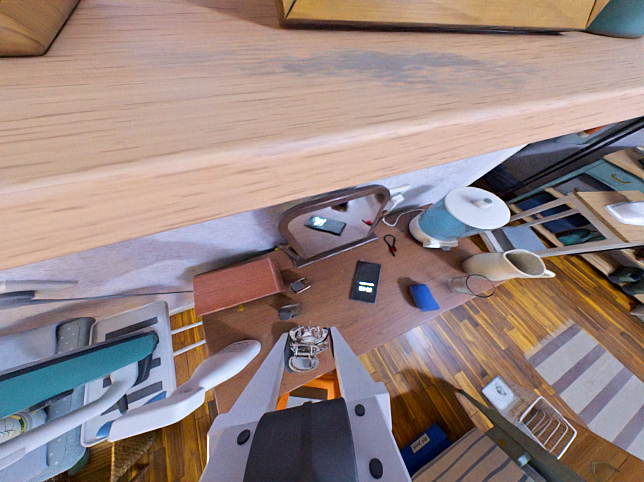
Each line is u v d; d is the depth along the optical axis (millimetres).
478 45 72
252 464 69
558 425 855
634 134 1189
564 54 74
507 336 1200
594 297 1389
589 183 1266
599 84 57
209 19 64
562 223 1489
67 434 321
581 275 1482
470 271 518
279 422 83
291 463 69
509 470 620
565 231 1616
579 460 777
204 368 293
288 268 517
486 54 66
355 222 384
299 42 57
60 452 309
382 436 86
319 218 296
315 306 469
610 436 973
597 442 811
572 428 890
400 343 1134
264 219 371
